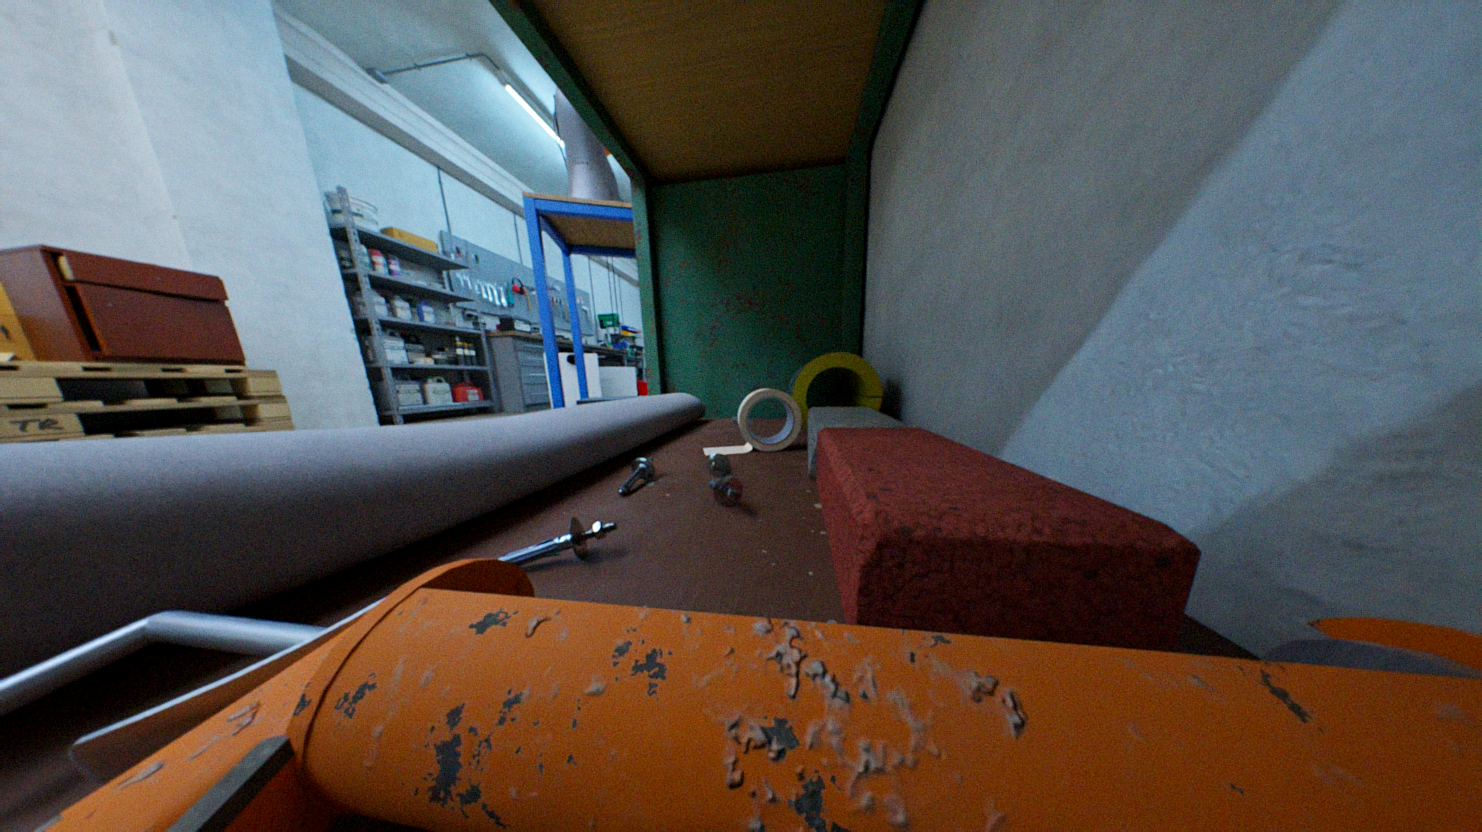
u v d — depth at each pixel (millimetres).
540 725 55
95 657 91
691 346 861
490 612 70
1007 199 263
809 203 752
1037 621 101
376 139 2692
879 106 574
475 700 58
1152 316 158
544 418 326
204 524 123
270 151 1929
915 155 456
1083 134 196
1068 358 206
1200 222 140
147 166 1593
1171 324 150
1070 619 100
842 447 206
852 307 752
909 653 57
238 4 1815
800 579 161
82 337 1247
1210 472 136
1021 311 247
